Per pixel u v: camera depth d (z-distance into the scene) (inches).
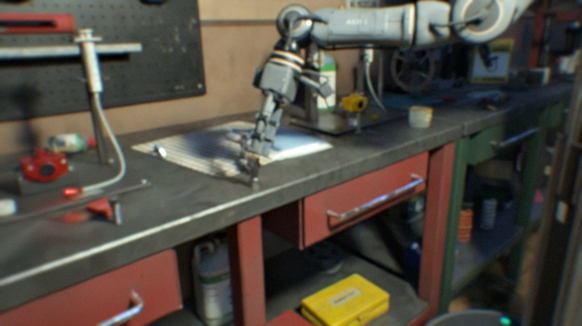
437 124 47.62
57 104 40.63
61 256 21.51
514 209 80.21
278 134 41.81
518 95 64.80
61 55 39.92
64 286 21.45
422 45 27.87
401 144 40.09
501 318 53.33
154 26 45.13
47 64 39.33
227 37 52.26
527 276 79.41
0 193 28.95
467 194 87.38
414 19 27.28
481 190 81.98
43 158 28.54
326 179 33.41
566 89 69.31
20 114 38.82
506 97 61.63
